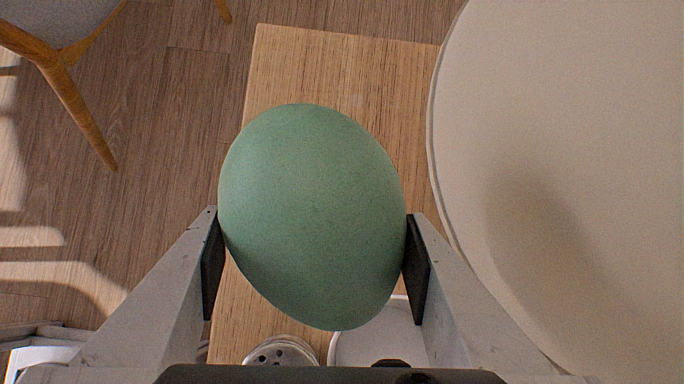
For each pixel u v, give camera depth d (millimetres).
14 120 1289
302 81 497
